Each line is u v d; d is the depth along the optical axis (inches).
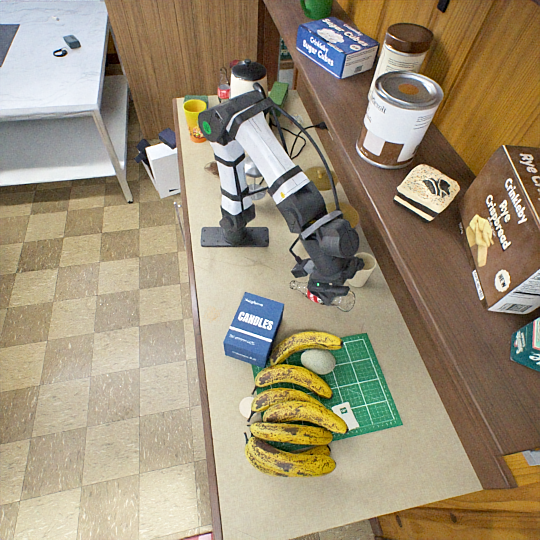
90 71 74.32
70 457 57.81
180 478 56.63
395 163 23.71
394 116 21.08
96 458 57.84
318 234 25.86
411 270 19.27
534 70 19.23
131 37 82.83
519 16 19.69
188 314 73.47
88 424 60.72
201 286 36.45
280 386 30.76
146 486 55.86
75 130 93.09
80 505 54.21
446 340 16.96
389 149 22.86
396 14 30.51
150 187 94.62
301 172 26.26
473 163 24.27
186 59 87.90
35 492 54.99
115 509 54.05
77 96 68.80
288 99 57.37
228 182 31.90
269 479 26.80
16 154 86.71
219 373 31.34
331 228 24.77
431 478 27.23
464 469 27.67
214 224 41.35
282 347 31.17
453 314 17.79
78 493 55.06
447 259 19.80
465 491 26.83
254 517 25.42
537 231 14.82
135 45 84.28
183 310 73.96
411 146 22.76
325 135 48.87
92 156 87.37
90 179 95.57
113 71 128.35
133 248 82.75
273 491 26.37
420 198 20.33
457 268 19.46
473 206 19.84
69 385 64.34
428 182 20.63
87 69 74.73
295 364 31.94
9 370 65.53
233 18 81.40
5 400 62.52
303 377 29.61
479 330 17.32
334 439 28.46
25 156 86.42
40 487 55.37
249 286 36.66
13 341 68.75
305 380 29.59
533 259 14.88
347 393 30.61
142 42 83.88
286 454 25.32
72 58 77.09
